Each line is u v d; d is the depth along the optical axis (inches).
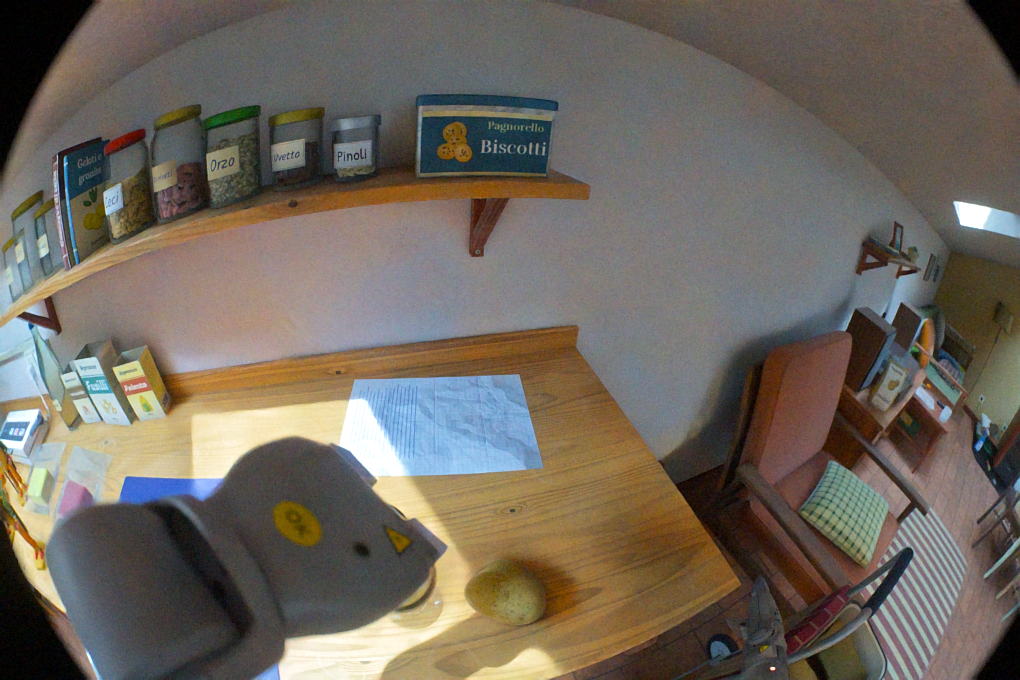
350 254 20.83
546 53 17.35
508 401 24.40
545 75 18.23
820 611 15.58
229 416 19.43
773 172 27.43
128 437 14.65
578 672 32.86
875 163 30.93
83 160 5.77
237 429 18.74
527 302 27.23
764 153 25.93
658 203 25.90
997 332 57.17
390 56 14.84
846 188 32.20
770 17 12.07
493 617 11.61
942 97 8.41
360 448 19.67
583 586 14.37
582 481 19.57
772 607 13.87
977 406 69.69
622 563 15.42
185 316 17.77
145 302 15.55
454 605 13.07
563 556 15.69
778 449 37.26
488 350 27.70
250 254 18.06
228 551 2.31
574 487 19.20
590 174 23.03
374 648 10.57
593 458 20.99
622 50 18.20
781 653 9.38
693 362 38.40
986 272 60.63
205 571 2.74
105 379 12.94
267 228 17.73
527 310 27.62
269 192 14.08
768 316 39.31
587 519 17.53
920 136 16.73
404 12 13.37
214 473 15.54
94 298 12.52
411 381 25.03
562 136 20.94
